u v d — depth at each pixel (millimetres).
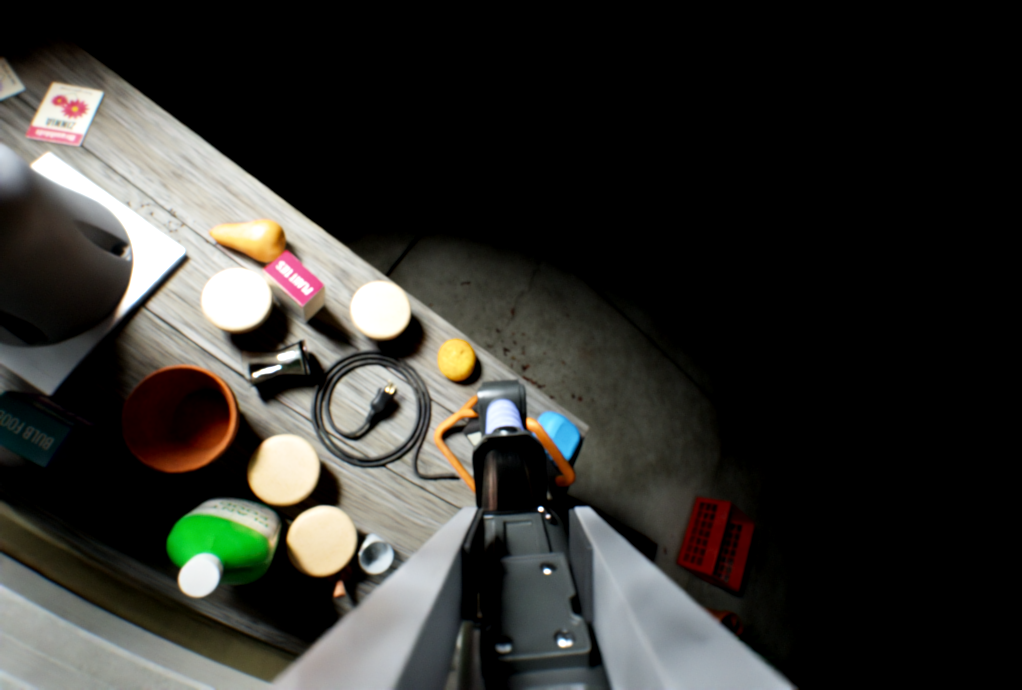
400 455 584
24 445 288
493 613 82
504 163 1968
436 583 61
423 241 1639
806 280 3854
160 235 470
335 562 459
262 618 403
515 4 2395
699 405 2323
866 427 4013
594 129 2439
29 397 312
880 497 3898
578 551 90
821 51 10228
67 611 263
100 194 437
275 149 1402
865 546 3241
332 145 1526
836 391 3657
